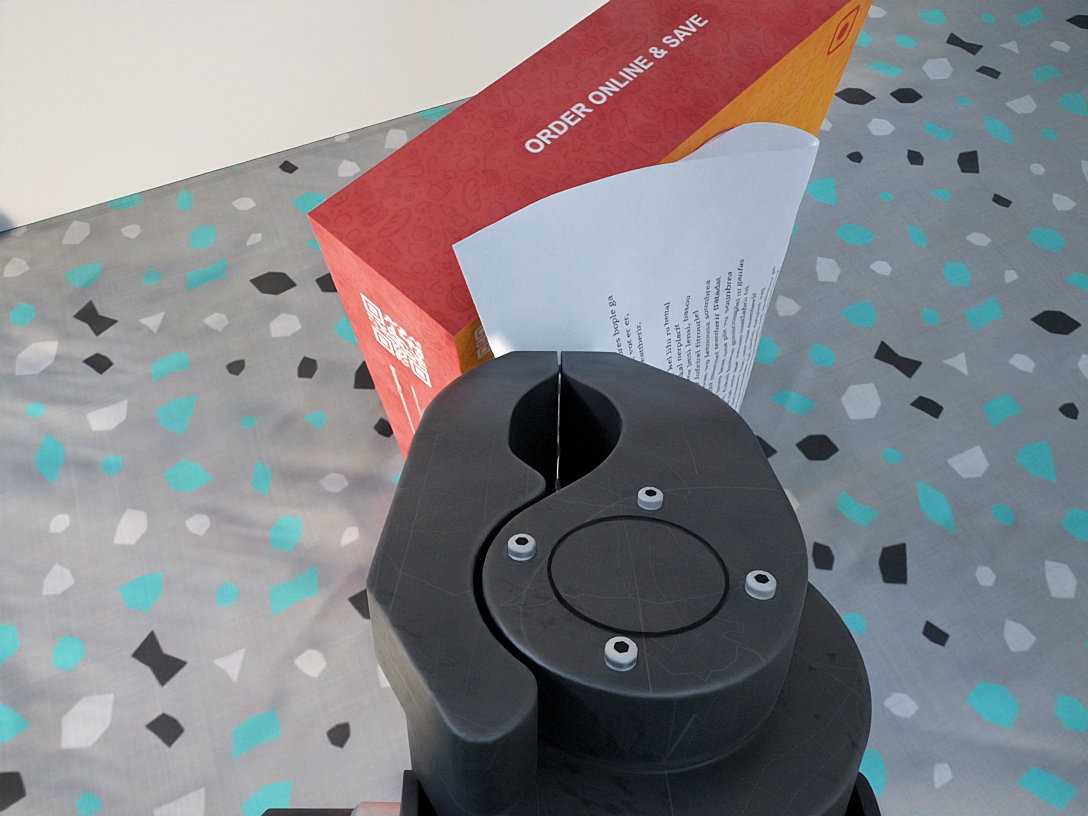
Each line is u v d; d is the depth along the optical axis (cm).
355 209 21.7
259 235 48.4
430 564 10.3
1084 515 40.0
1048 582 38.3
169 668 36.1
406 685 9.2
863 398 43.2
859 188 50.6
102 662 36.2
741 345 26.4
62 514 39.6
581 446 16.9
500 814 8.5
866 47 57.2
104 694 35.5
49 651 36.4
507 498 11.7
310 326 45.2
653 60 24.7
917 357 44.5
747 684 8.8
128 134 46.3
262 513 39.7
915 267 47.6
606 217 20.6
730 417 14.2
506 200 21.9
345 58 47.9
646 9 25.9
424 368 23.7
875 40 57.6
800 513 39.9
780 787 8.8
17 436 41.7
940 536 39.4
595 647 9.0
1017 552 39.0
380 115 52.6
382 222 21.5
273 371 43.7
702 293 23.8
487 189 22.1
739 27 25.5
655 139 23.1
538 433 16.5
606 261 20.9
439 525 11.1
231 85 46.4
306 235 48.4
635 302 21.9
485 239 18.7
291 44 45.7
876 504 40.2
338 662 36.3
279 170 51.0
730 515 11.4
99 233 48.3
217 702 35.4
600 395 15.5
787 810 8.6
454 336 19.7
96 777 33.9
